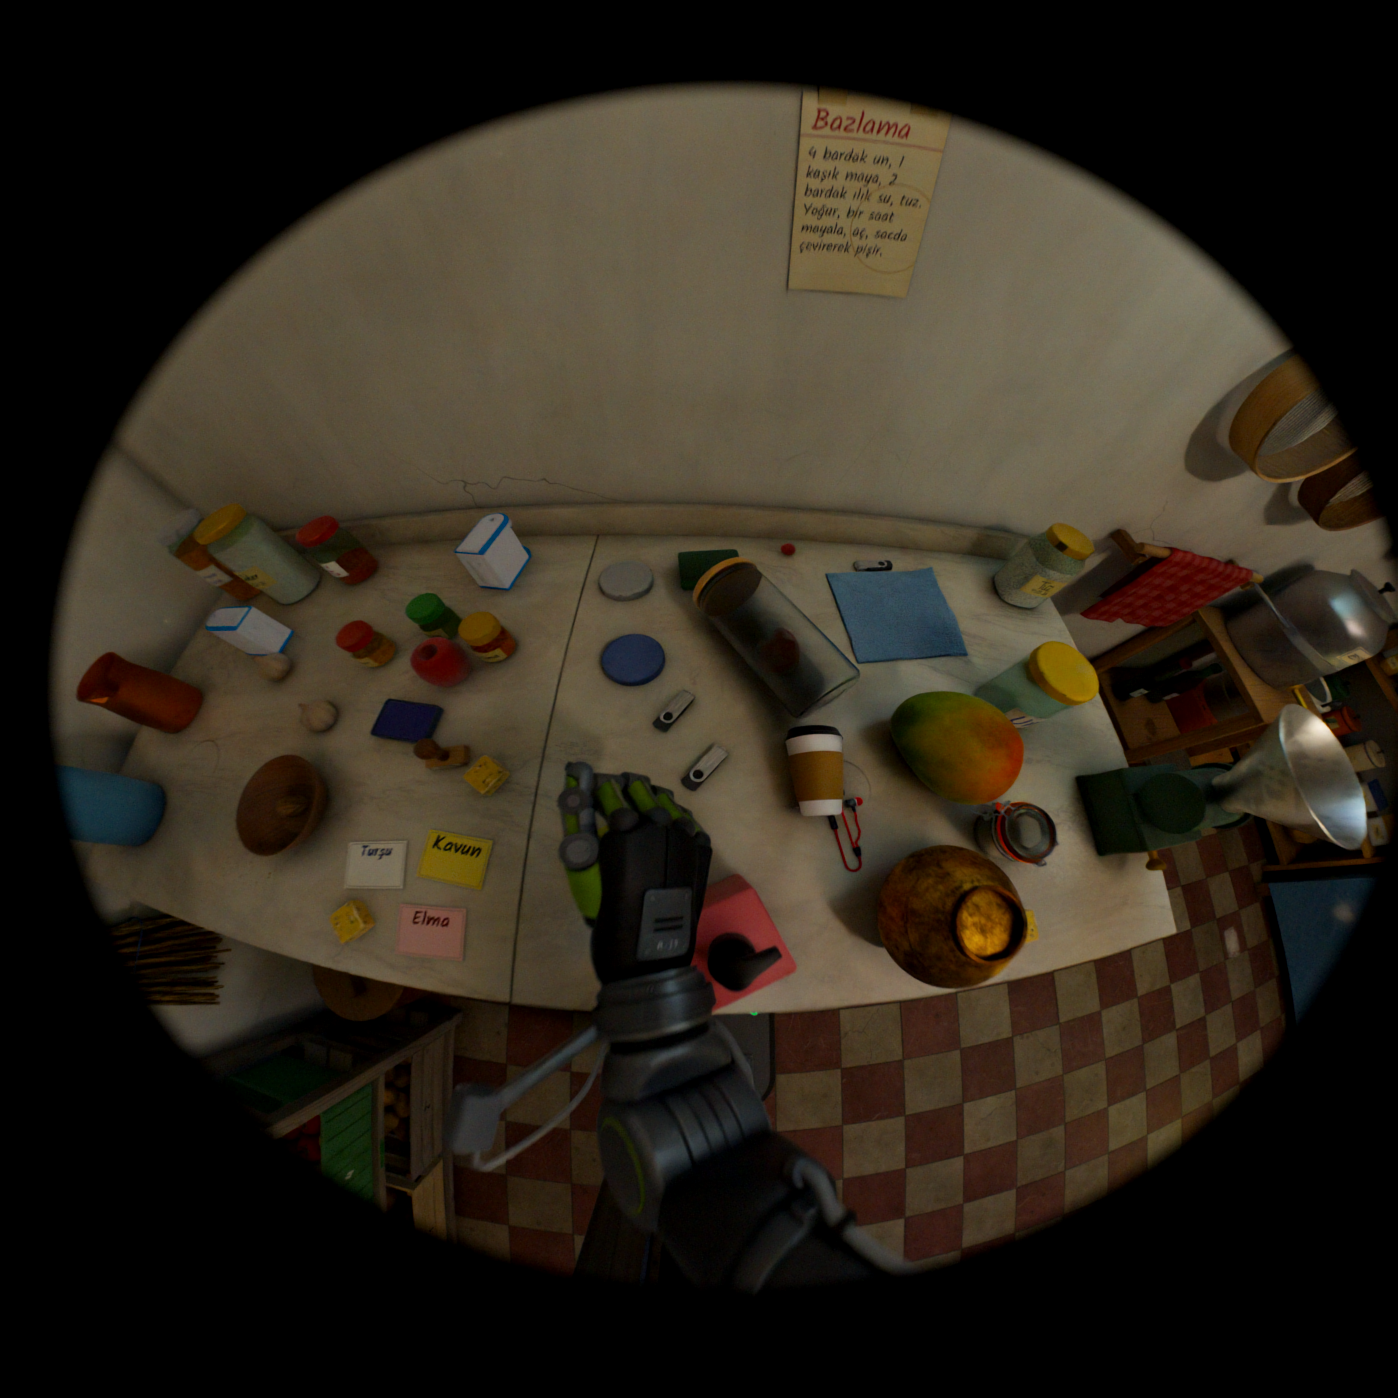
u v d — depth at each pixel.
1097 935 0.347
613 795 0.215
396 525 0.553
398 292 0.258
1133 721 1.005
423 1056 0.679
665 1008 0.146
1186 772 0.319
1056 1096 0.768
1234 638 0.676
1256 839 1.180
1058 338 0.305
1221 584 0.562
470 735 0.434
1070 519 0.564
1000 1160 0.678
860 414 0.432
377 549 0.588
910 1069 0.843
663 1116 0.114
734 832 0.400
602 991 0.160
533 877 0.364
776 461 0.506
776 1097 0.806
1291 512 0.439
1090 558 0.650
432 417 0.405
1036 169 0.161
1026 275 0.252
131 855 0.296
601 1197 0.300
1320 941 0.748
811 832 0.404
